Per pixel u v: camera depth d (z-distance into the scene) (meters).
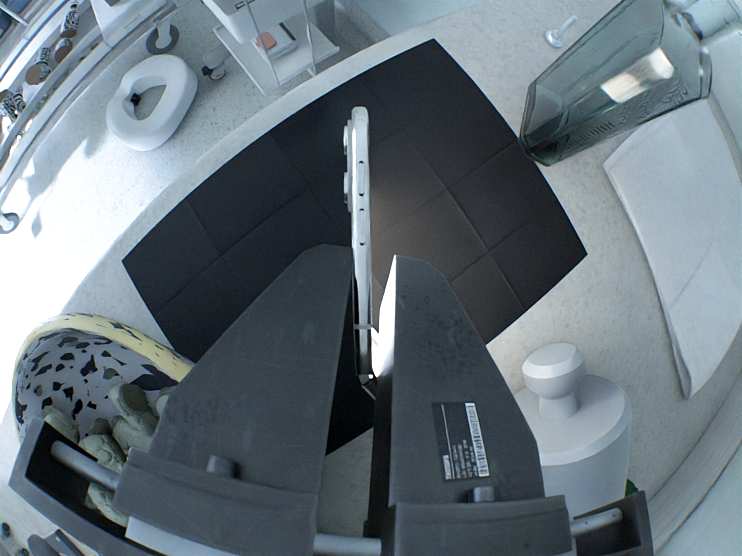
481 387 0.071
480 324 0.218
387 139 0.207
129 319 0.203
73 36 0.699
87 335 0.157
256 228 0.205
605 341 0.227
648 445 0.242
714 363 0.208
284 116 0.202
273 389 0.063
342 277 0.090
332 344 0.073
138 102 1.008
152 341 0.131
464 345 0.079
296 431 0.057
